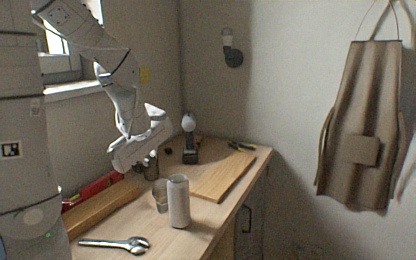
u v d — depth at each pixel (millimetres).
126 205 873
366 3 1003
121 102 582
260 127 1361
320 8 1082
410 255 1177
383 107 1039
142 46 1183
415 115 1026
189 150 1157
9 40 322
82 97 933
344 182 1184
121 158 633
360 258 1294
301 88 1208
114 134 1095
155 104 1323
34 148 368
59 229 463
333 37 1088
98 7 959
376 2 987
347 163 1155
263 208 1390
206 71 1425
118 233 742
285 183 1380
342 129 1146
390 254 1219
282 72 1230
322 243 1371
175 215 735
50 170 393
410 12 948
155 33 1254
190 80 1491
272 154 1333
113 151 624
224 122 1458
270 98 1293
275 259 1547
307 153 1278
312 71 1165
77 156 943
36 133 368
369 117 1066
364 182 1164
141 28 1163
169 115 1448
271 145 1359
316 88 1176
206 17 1338
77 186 959
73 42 446
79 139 943
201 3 1330
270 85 1275
